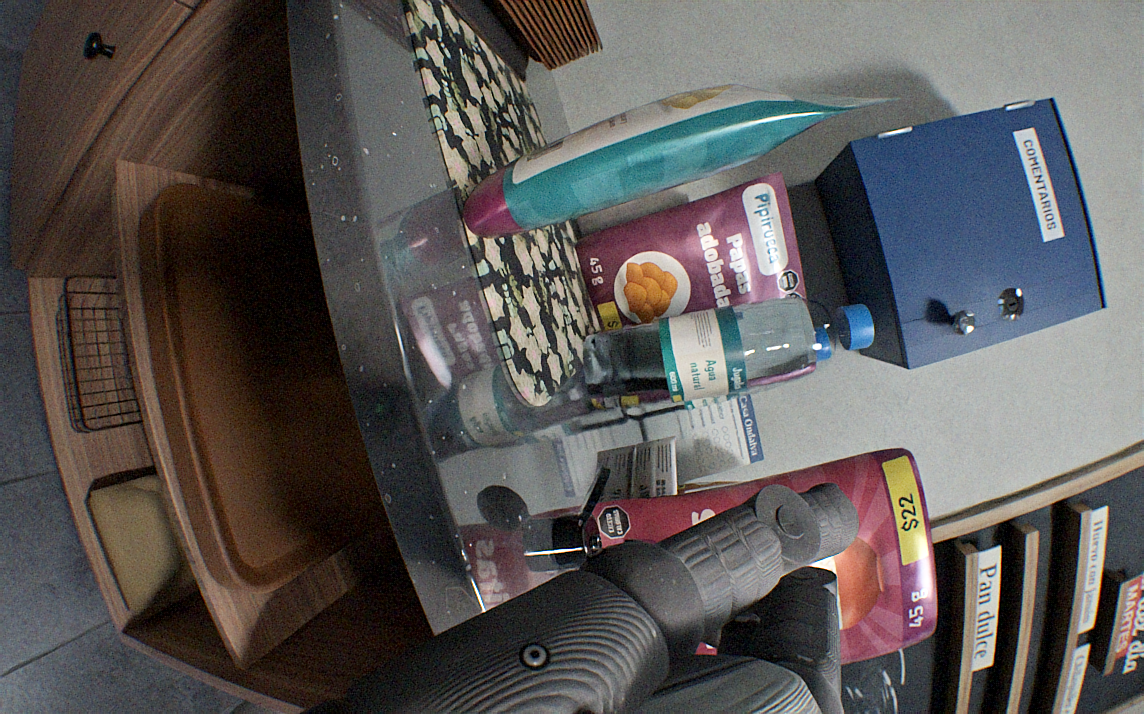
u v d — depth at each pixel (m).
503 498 0.177
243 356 0.393
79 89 0.271
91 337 0.480
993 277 0.344
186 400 0.313
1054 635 0.429
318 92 0.140
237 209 0.408
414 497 0.143
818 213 0.518
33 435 0.424
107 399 0.490
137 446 0.521
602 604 0.051
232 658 0.328
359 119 0.141
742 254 0.366
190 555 0.321
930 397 0.497
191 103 0.300
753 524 0.072
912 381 0.503
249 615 0.352
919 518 0.195
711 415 0.520
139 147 0.314
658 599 0.055
